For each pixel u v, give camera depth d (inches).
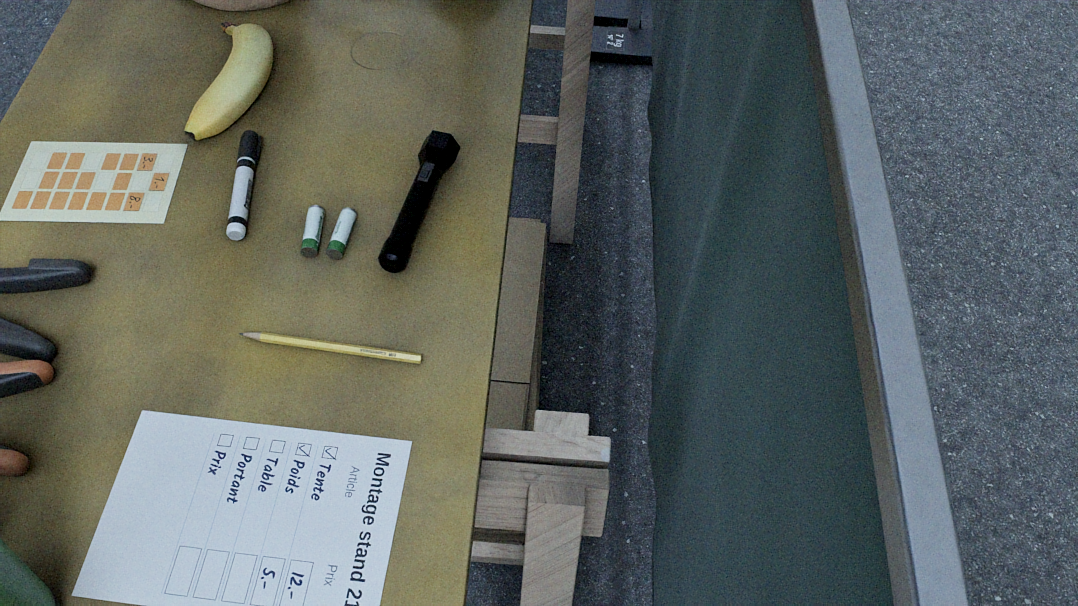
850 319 18.47
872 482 16.48
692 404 37.28
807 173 22.33
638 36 85.76
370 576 26.48
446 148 34.89
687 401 38.38
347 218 33.49
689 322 37.39
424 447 28.95
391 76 38.80
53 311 31.30
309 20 40.73
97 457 28.26
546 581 31.60
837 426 18.56
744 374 27.97
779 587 22.40
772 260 25.81
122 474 27.95
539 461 30.88
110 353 30.44
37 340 29.56
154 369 30.16
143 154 35.62
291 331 31.24
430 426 29.39
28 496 27.42
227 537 26.96
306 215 34.21
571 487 29.56
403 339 31.24
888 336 16.29
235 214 33.27
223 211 34.17
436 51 39.83
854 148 18.99
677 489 39.80
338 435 29.04
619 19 87.37
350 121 37.15
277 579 26.31
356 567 26.62
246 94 36.33
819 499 19.29
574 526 29.68
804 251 22.04
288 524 27.28
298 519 27.38
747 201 29.47
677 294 43.76
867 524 16.49
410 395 30.01
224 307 31.69
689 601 33.91
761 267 27.09
